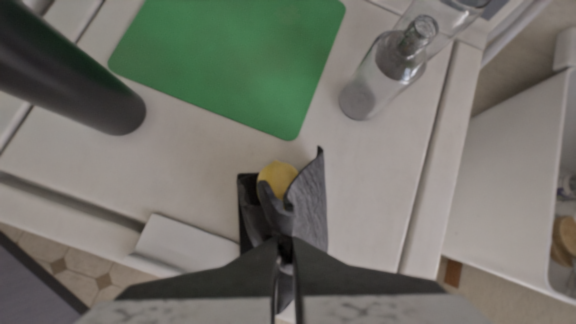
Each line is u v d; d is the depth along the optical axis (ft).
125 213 0.907
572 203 2.557
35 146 0.906
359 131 1.090
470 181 2.020
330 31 1.157
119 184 0.919
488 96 2.566
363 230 1.007
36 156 0.900
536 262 1.321
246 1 1.128
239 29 1.096
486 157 1.946
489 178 1.839
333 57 1.145
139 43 1.023
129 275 3.467
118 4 1.055
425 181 1.093
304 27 1.143
